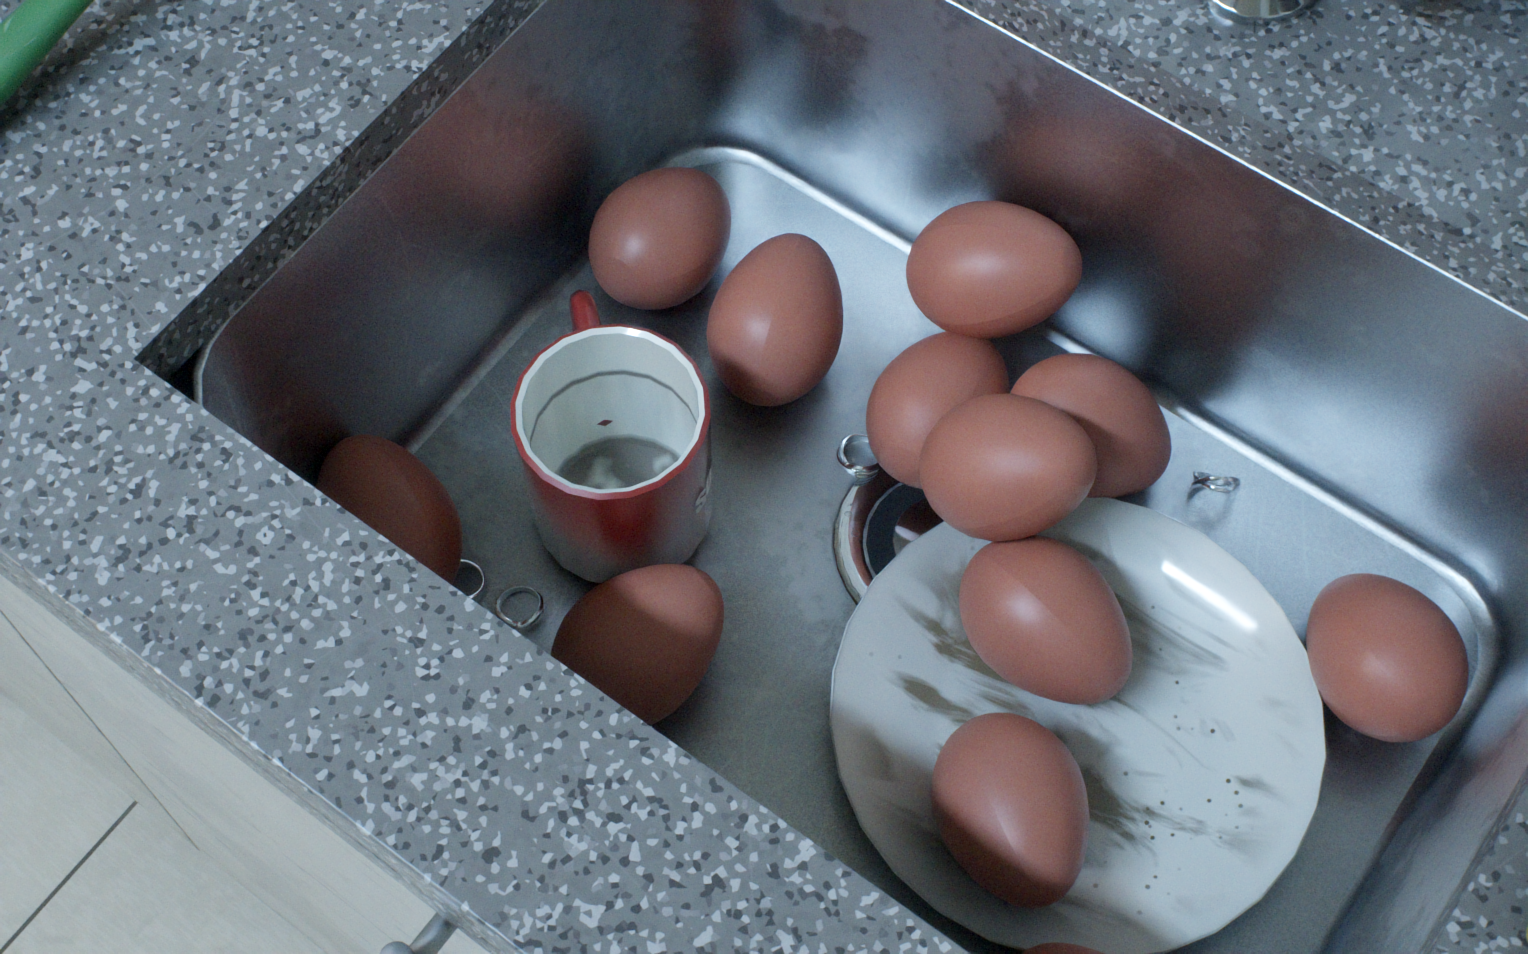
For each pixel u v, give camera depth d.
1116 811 0.806
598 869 0.613
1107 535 0.851
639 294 0.885
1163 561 0.846
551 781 0.627
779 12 0.877
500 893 0.610
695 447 0.786
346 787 0.627
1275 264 0.794
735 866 0.613
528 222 0.885
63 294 0.713
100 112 0.750
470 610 0.654
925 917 0.792
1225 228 0.797
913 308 0.923
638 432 0.881
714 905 0.608
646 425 0.874
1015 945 0.765
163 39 0.766
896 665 0.828
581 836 0.618
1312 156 0.737
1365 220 0.745
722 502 0.878
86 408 0.691
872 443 0.852
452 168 0.812
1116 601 0.804
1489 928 0.601
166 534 0.668
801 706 0.834
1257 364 0.845
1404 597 0.794
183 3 0.774
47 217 0.728
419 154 0.787
